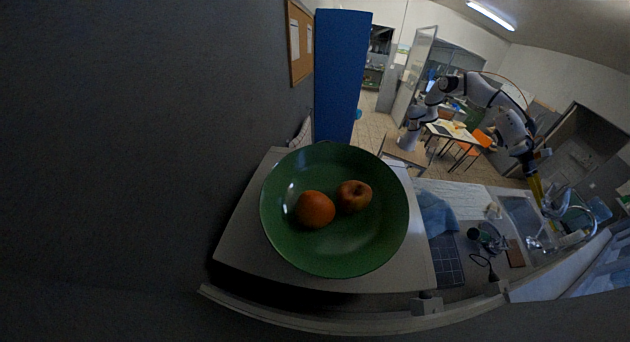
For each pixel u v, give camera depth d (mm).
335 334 175
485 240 363
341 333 176
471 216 516
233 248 214
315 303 324
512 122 261
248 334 125
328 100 1421
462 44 1785
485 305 162
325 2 1123
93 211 55
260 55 368
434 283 174
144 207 123
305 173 311
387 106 3287
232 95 298
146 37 82
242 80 321
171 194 172
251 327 147
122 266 75
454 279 334
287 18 442
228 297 206
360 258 174
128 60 73
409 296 324
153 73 111
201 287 207
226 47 232
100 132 63
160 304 92
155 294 105
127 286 72
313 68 1168
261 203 202
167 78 135
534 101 1143
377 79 5199
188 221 206
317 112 1547
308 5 657
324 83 1287
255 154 462
